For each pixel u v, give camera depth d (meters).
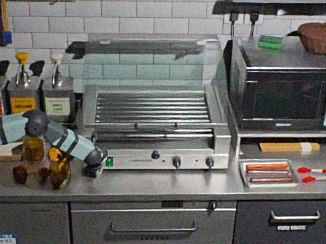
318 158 2.436
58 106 2.527
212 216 2.281
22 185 2.212
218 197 2.216
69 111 2.542
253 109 2.350
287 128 2.404
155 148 2.300
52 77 2.378
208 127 2.224
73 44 2.623
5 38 2.542
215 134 2.256
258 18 2.575
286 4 2.585
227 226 2.311
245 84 2.301
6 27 2.519
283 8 2.592
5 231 2.262
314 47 2.382
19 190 2.185
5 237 2.277
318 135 2.411
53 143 1.880
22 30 2.578
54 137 1.873
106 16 2.568
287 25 2.634
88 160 1.940
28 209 2.215
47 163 2.343
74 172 2.295
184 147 2.313
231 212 2.276
